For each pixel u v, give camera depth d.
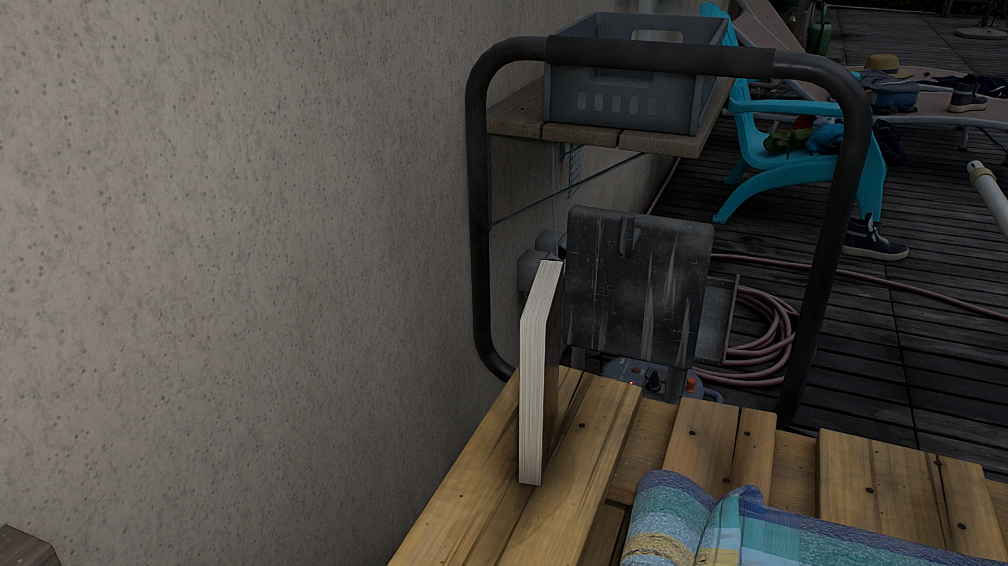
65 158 0.506
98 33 0.512
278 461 0.823
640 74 1.350
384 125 0.910
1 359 0.488
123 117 0.545
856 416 1.814
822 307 0.875
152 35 0.556
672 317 0.956
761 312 2.240
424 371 1.171
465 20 1.076
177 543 0.688
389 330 1.026
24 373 0.506
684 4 3.088
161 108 0.577
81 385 0.553
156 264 0.601
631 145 1.045
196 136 0.617
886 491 0.616
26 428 0.515
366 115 0.866
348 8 0.791
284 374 0.803
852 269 2.540
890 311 2.270
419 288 1.095
